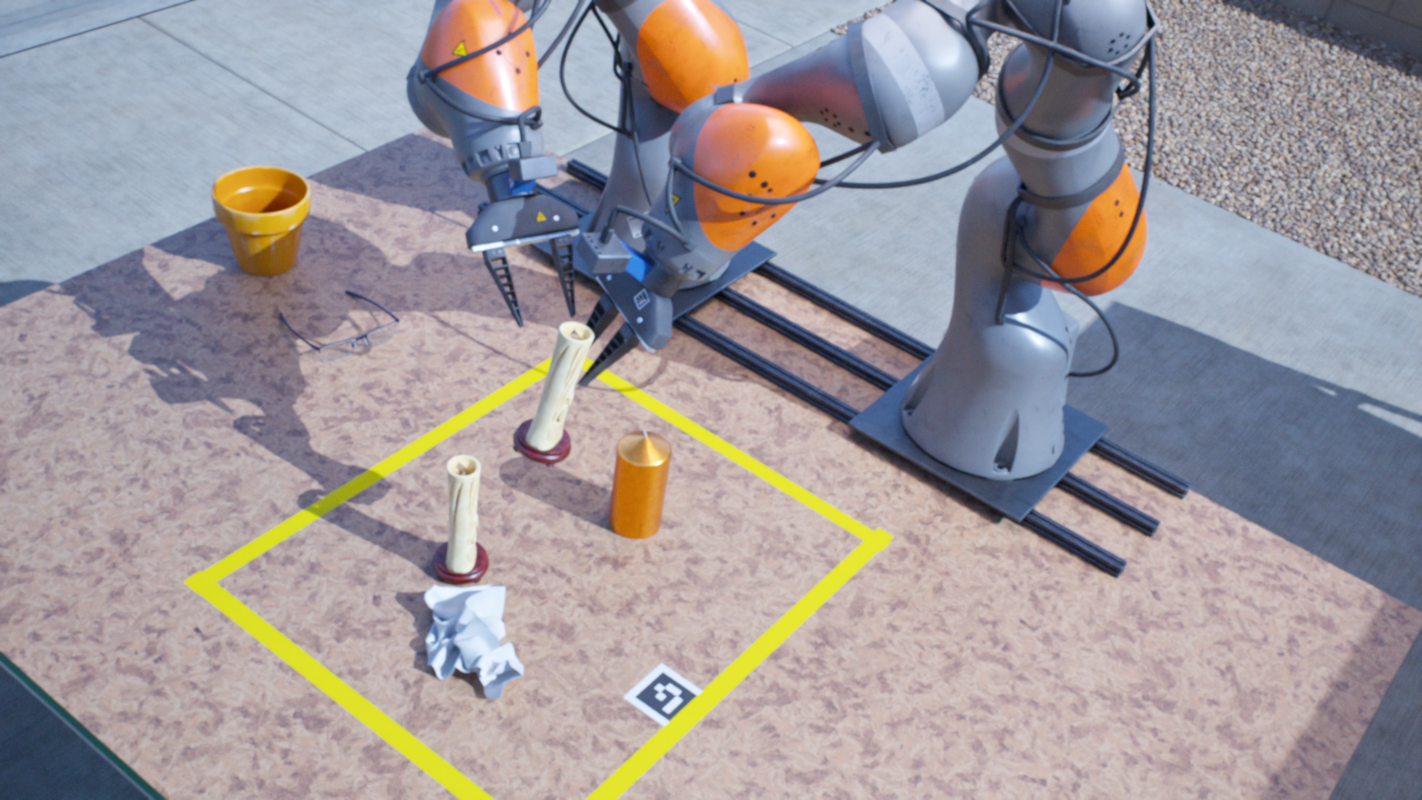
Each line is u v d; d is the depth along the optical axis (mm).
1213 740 1790
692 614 1838
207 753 1591
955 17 1518
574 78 4444
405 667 1716
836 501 2034
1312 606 1996
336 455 1975
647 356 2230
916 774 1692
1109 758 1747
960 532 2018
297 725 1634
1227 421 3536
